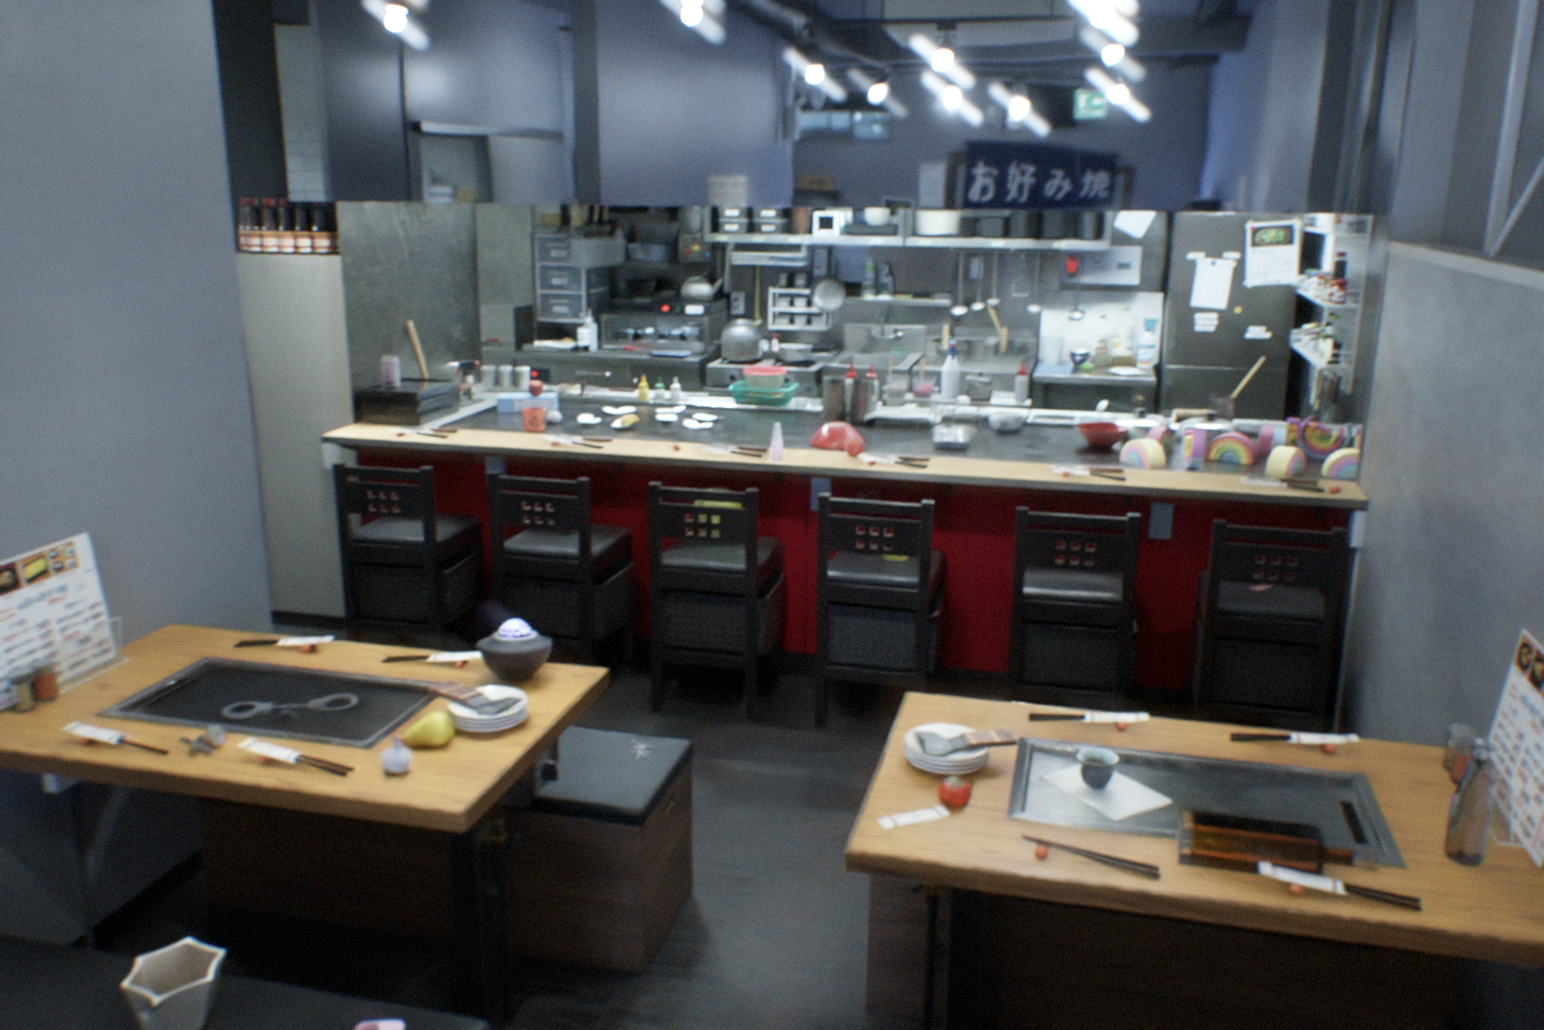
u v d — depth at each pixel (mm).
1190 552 4274
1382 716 3537
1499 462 2699
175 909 3211
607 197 4425
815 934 3125
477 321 5878
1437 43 3699
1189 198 3966
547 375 7111
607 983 2928
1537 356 2516
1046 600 4011
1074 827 2223
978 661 4552
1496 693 2614
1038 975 2717
